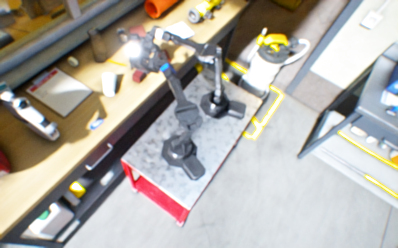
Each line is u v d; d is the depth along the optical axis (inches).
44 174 45.23
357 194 86.94
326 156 84.03
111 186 79.38
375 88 64.81
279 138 94.70
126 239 72.43
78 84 55.29
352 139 87.06
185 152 52.85
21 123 49.59
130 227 74.12
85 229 72.54
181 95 42.71
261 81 91.16
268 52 79.83
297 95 103.06
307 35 126.29
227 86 66.93
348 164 82.51
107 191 78.49
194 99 63.70
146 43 52.03
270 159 89.99
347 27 74.01
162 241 73.20
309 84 95.79
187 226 75.97
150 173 53.13
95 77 57.00
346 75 84.43
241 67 110.41
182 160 54.28
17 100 37.56
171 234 74.39
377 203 86.10
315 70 90.18
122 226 74.02
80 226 72.79
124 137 73.10
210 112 61.87
